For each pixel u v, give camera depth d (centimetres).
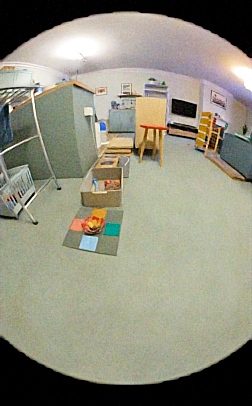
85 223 61.3
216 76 122.8
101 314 28.8
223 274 36.4
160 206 76.8
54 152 89.8
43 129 74.5
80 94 69.0
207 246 51.0
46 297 29.7
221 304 24.4
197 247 51.5
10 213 57.0
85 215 69.3
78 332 20.2
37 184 101.5
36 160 93.8
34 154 89.3
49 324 19.2
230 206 75.2
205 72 130.9
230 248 46.9
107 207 76.0
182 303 30.8
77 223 63.9
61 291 34.0
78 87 61.6
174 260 47.5
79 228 61.1
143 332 22.5
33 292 29.3
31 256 44.0
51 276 38.5
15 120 61.3
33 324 15.3
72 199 82.2
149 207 76.1
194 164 141.9
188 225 63.5
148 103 112.8
